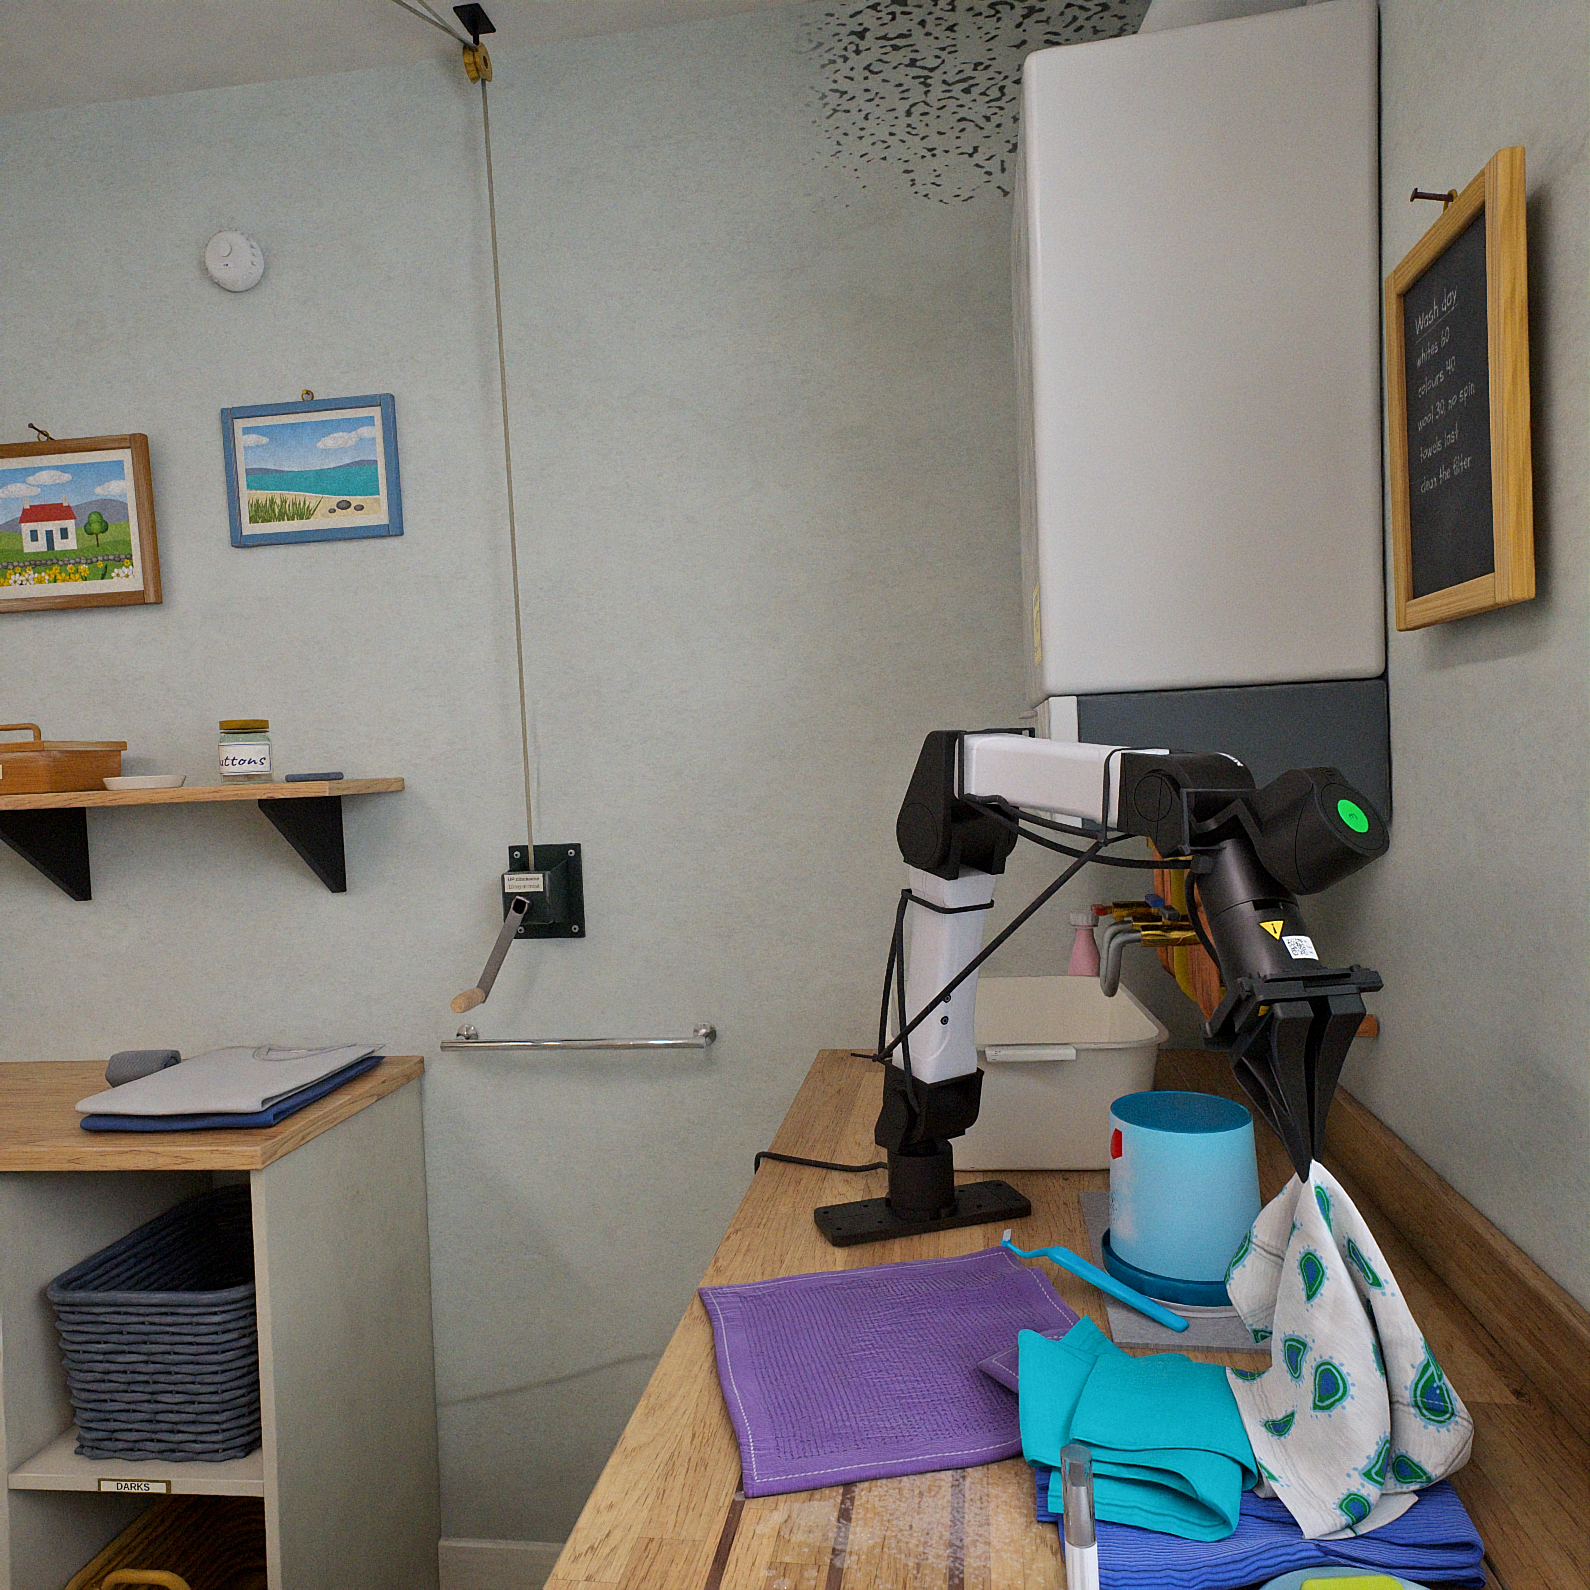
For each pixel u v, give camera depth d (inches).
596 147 69.39
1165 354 41.50
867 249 67.06
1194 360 41.35
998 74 65.51
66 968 77.45
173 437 74.62
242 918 75.27
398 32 68.25
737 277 68.34
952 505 66.86
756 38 67.60
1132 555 41.95
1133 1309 35.42
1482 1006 34.68
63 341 75.54
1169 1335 33.84
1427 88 36.56
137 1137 59.69
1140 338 41.61
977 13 65.53
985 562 66.69
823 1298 36.90
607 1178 71.98
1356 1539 24.87
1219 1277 34.80
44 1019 77.86
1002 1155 47.28
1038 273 42.14
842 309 67.43
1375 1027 43.50
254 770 67.48
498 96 70.23
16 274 75.85
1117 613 42.12
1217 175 41.00
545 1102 72.44
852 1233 41.08
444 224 71.11
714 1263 40.19
